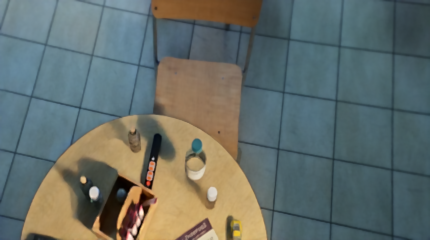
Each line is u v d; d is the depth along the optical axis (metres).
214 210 1.121
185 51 2.180
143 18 2.250
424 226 1.859
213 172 1.156
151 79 2.132
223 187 1.141
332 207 1.895
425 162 1.952
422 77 2.089
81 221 1.119
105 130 1.205
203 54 2.171
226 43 2.188
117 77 2.139
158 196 1.137
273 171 1.957
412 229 1.856
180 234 1.102
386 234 1.851
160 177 1.155
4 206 1.931
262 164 1.969
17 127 2.058
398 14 2.206
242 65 2.144
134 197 1.041
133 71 2.149
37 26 2.243
